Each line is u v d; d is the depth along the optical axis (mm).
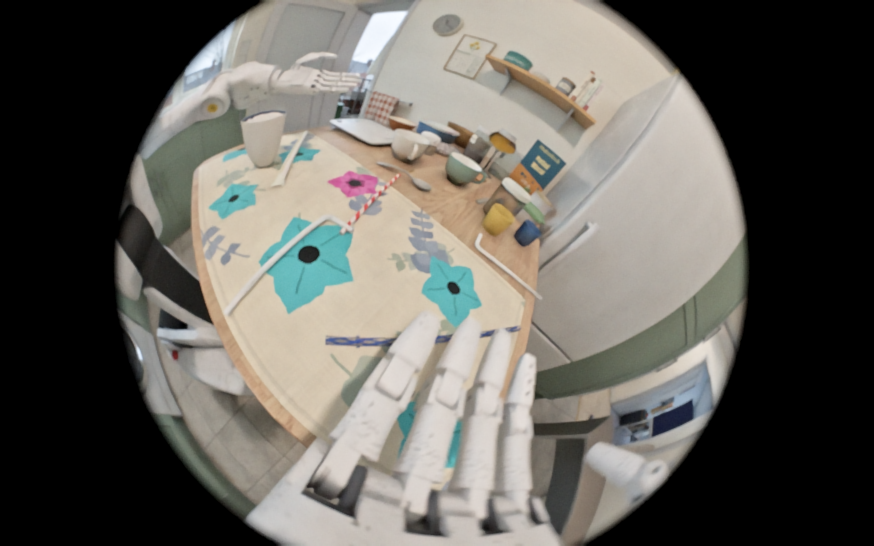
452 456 102
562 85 384
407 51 635
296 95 895
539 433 528
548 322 580
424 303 188
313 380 102
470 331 76
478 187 476
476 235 312
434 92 808
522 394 62
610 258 348
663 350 312
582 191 395
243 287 101
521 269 319
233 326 85
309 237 169
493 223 317
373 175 287
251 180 163
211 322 244
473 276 246
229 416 278
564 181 653
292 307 125
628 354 473
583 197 370
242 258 117
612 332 428
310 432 76
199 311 200
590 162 441
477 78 643
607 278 377
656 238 224
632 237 279
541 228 566
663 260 223
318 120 1403
